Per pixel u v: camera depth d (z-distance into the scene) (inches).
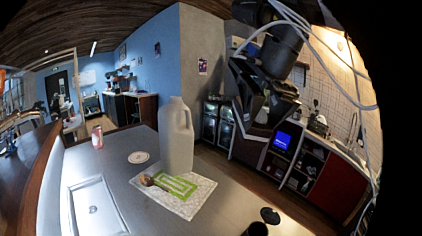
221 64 83.86
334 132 35.52
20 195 5.32
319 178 36.04
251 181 65.54
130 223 12.67
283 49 3.84
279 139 56.48
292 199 49.64
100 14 45.20
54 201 11.95
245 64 7.10
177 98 15.03
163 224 12.74
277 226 10.60
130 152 25.09
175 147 16.59
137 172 20.09
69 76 137.06
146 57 92.26
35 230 4.72
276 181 60.20
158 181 18.21
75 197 16.07
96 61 151.83
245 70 6.40
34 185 7.43
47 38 40.25
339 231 17.68
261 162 64.29
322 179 34.45
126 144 27.89
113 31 82.75
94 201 15.94
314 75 36.50
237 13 4.62
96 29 67.07
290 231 9.43
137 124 38.29
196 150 94.74
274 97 7.48
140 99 89.42
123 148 26.46
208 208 14.32
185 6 48.39
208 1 41.93
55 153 18.57
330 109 34.62
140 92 100.75
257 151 64.86
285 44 3.54
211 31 66.27
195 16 55.15
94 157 23.70
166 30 63.46
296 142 60.71
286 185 53.67
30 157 10.22
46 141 13.92
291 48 3.70
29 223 4.40
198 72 76.06
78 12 31.90
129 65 123.03
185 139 16.54
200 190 16.60
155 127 106.22
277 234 9.75
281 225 10.54
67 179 17.90
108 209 15.07
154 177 18.91
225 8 46.95
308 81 41.86
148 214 13.81
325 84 32.11
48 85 123.91
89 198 16.29
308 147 43.24
